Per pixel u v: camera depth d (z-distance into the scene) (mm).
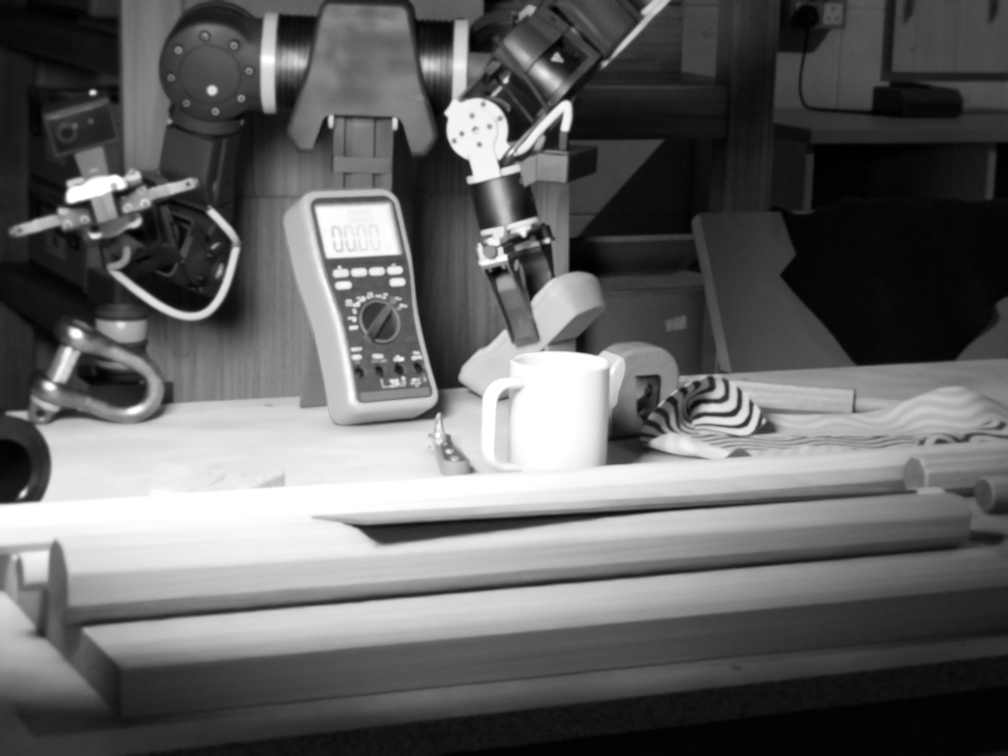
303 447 2196
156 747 1424
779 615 1642
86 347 2218
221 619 1565
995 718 1686
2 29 4682
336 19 2565
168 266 2639
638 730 1552
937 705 1663
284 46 2579
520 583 1665
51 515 1699
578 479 1860
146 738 1439
